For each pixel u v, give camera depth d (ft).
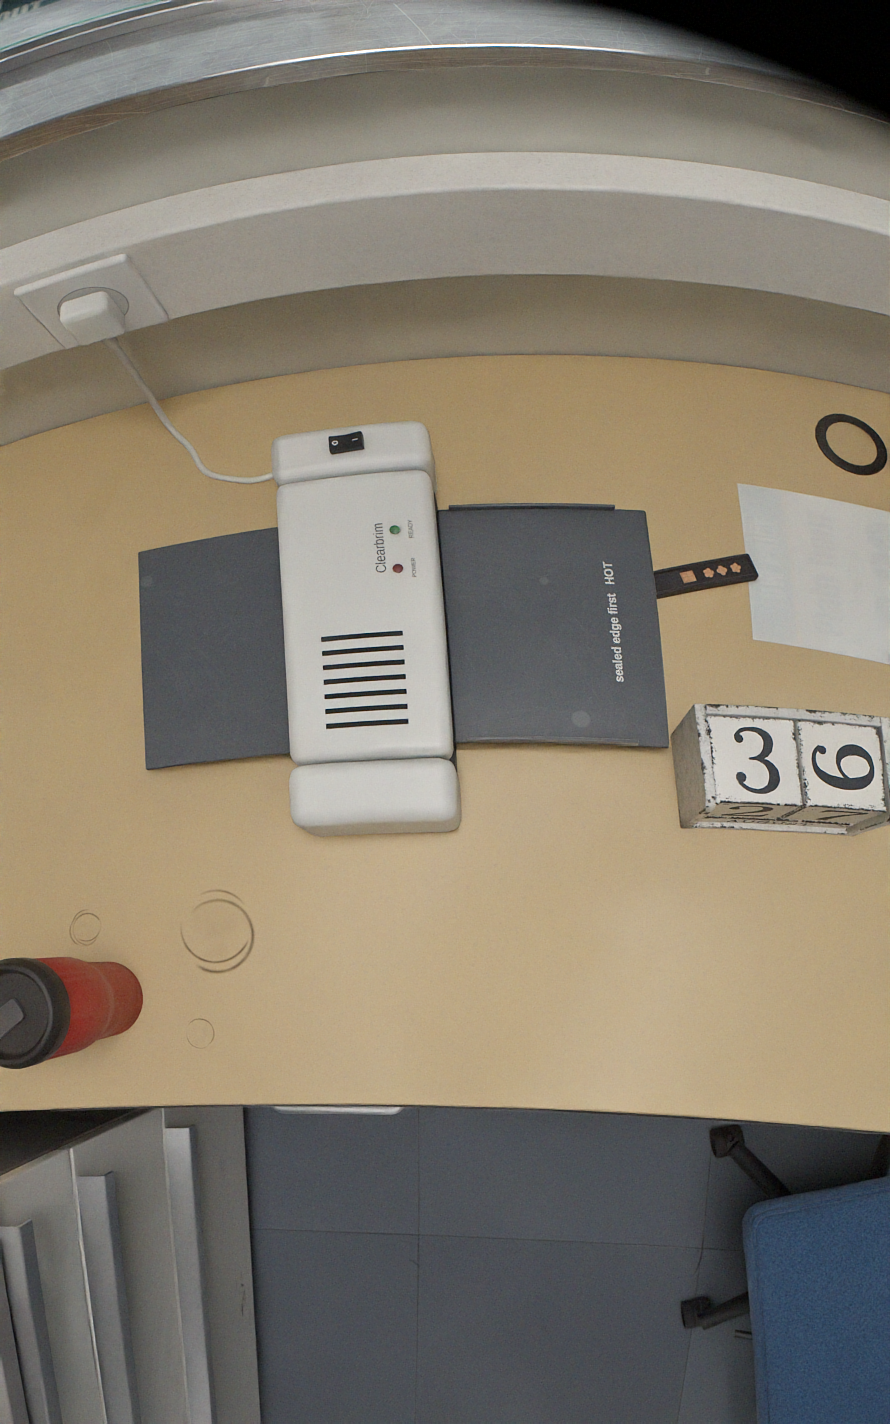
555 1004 2.161
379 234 0.912
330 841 2.146
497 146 0.656
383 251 0.970
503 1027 2.220
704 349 1.246
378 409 1.601
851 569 1.462
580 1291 4.880
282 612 1.831
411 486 1.510
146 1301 3.504
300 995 2.324
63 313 1.084
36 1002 1.940
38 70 0.449
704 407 1.370
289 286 1.104
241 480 1.755
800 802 1.549
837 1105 2.040
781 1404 3.289
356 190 0.785
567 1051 2.198
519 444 1.565
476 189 0.740
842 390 1.206
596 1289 4.850
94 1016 2.110
